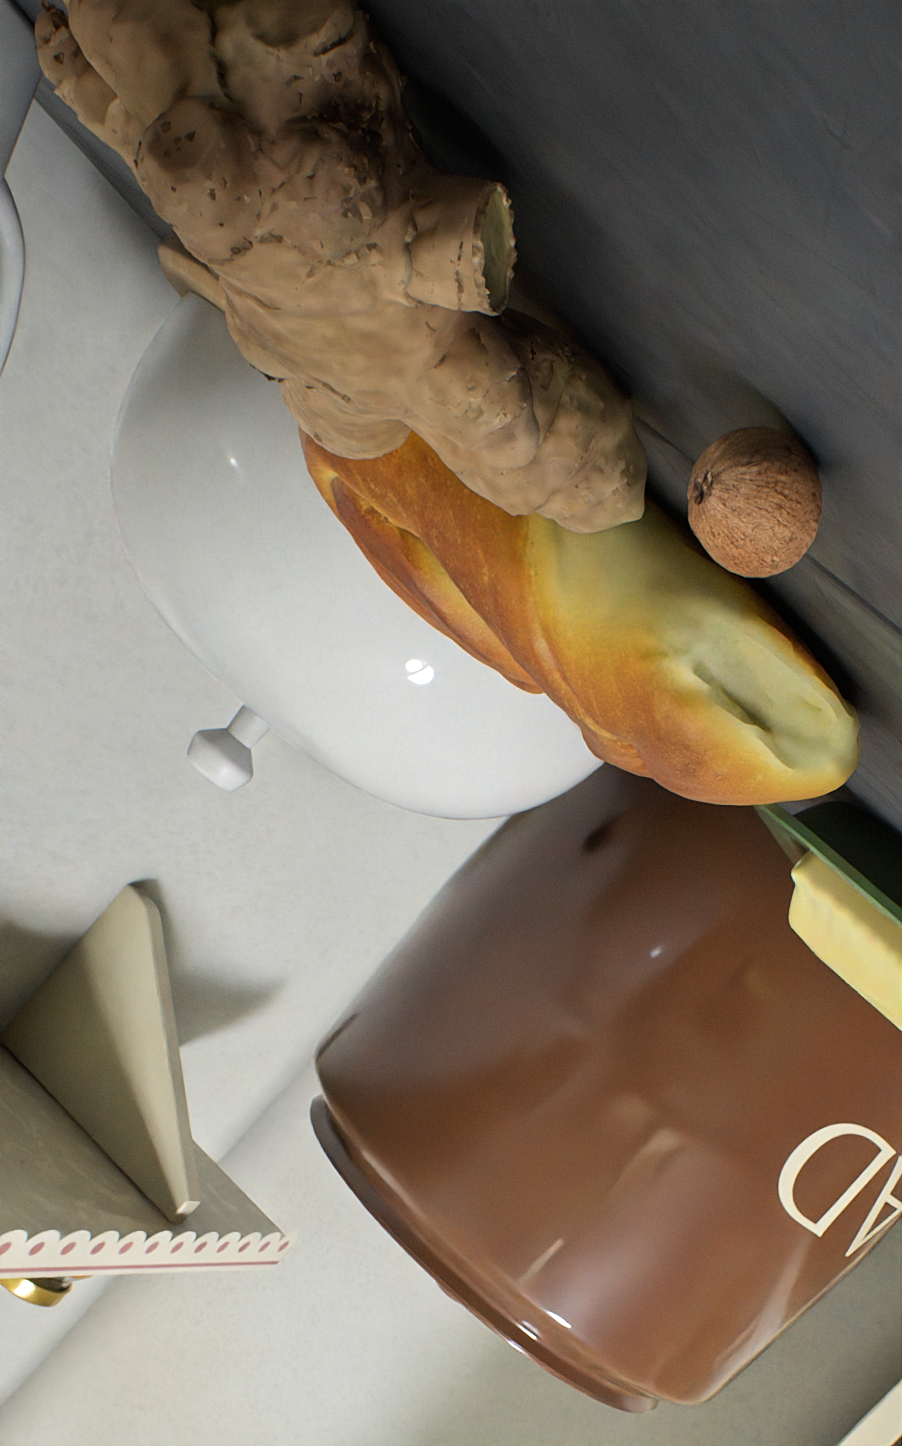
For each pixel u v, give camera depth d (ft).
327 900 4.355
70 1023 3.639
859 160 0.535
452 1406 4.835
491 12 0.670
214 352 1.868
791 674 1.238
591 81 0.652
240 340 0.944
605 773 2.815
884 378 0.684
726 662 1.238
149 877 3.667
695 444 1.026
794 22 0.492
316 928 4.425
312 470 1.342
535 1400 4.769
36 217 2.283
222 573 1.886
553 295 0.980
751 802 1.353
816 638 1.255
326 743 2.010
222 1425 5.024
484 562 1.249
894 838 1.860
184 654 3.196
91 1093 3.617
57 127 2.208
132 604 2.987
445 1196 2.746
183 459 1.878
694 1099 2.663
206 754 2.177
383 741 1.970
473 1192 2.733
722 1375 2.985
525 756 2.020
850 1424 4.531
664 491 1.220
